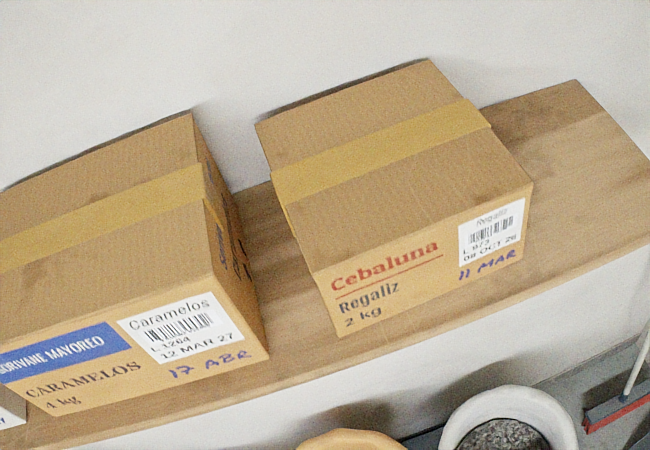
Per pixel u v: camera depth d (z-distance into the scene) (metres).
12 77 0.487
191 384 0.537
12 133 0.534
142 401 0.534
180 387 0.537
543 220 0.569
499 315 1.180
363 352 0.522
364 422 1.452
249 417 1.227
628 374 1.680
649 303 1.490
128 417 0.525
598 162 0.600
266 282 0.597
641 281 1.328
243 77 0.575
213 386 0.531
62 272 0.451
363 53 0.593
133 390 0.527
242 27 0.530
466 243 0.488
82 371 0.478
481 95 0.684
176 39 0.519
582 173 0.596
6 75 0.483
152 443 1.222
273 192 0.678
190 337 0.476
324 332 0.545
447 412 1.600
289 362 0.532
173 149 0.519
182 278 0.419
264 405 1.195
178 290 0.421
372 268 0.469
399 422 1.538
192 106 0.584
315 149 0.535
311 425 1.364
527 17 0.606
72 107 0.537
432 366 1.282
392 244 0.452
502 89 0.685
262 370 0.532
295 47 0.565
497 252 0.520
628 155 0.597
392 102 0.555
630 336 1.672
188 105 0.582
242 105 0.602
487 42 0.622
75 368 0.471
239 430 1.274
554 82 0.698
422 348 1.188
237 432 1.281
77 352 0.453
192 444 1.278
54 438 0.522
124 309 0.423
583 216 0.560
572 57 0.671
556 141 0.634
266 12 0.525
